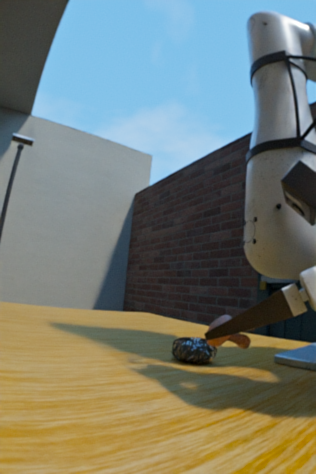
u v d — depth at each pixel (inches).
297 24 13.60
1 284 100.60
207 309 80.00
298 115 11.80
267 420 7.14
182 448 5.63
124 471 4.46
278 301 7.85
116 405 8.05
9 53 73.74
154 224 118.19
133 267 128.63
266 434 6.21
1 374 8.77
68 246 119.36
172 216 106.62
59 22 63.05
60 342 16.16
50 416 6.48
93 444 5.43
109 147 136.83
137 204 137.59
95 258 126.11
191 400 9.01
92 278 124.06
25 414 6.23
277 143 12.46
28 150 112.54
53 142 119.76
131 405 8.19
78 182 125.31
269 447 5.46
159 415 7.59
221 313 74.73
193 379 11.58
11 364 10.19
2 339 14.00
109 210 133.07
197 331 27.57
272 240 12.19
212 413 7.87
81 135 128.41
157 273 108.85
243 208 74.77
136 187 143.48
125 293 131.60
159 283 106.34
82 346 16.02
